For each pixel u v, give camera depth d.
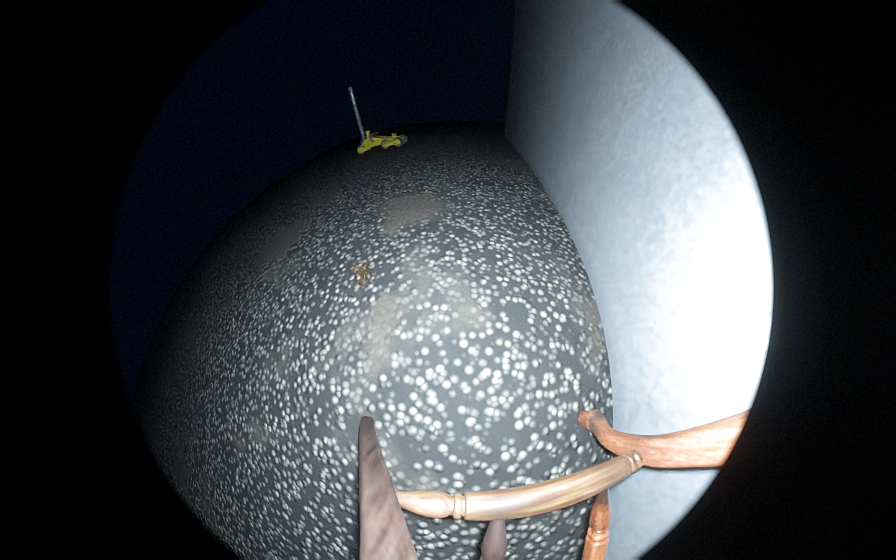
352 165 1.363
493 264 0.463
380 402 0.286
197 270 0.874
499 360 0.320
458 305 0.400
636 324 0.212
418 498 0.090
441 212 0.629
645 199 0.179
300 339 0.368
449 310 0.394
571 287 0.399
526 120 0.898
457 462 0.213
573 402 0.243
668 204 0.124
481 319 0.375
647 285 0.193
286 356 0.339
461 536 0.114
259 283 0.517
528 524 0.110
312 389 0.294
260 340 0.364
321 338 0.369
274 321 0.403
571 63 0.222
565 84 0.321
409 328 0.376
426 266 0.475
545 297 0.391
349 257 0.528
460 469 0.204
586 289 0.390
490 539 0.054
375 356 0.342
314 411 0.265
